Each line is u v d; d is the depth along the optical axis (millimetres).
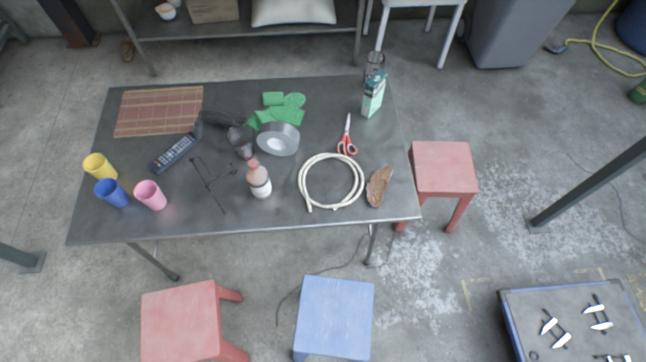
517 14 2109
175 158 1266
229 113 1312
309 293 1339
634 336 1515
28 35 2643
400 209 1202
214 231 1153
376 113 1406
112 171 1210
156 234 1145
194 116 1380
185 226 1160
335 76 1501
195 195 1216
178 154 1270
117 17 2583
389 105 1427
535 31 2246
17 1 2409
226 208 1194
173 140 1327
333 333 1271
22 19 2527
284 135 1183
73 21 2421
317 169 1274
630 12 2637
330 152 1311
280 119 1377
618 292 1606
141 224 1161
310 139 1339
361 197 1222
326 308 1313
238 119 1337
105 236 1139
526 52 2415
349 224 1179
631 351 1486
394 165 1288
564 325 1534
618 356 1465
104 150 1301
